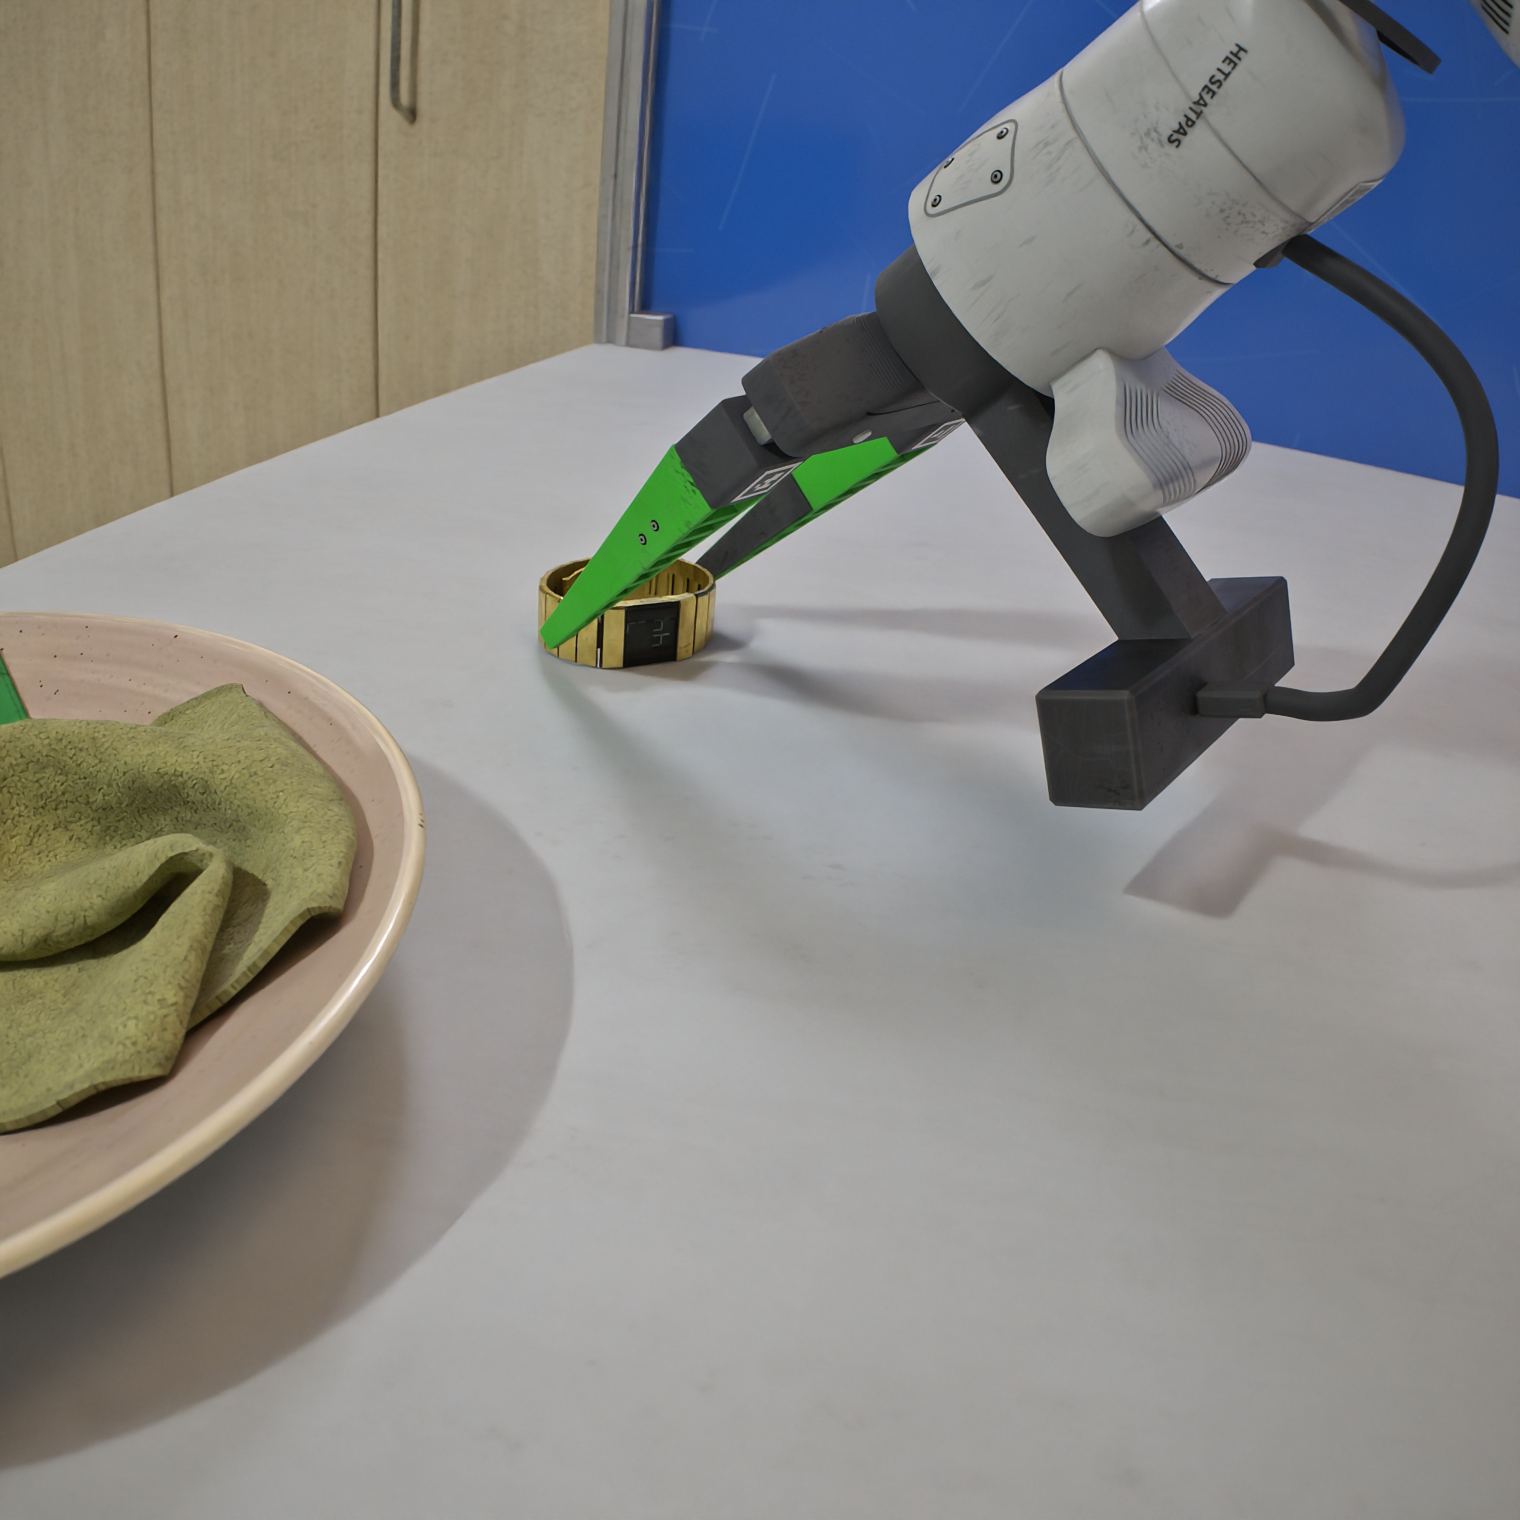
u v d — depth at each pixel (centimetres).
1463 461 87.4
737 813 37.7
